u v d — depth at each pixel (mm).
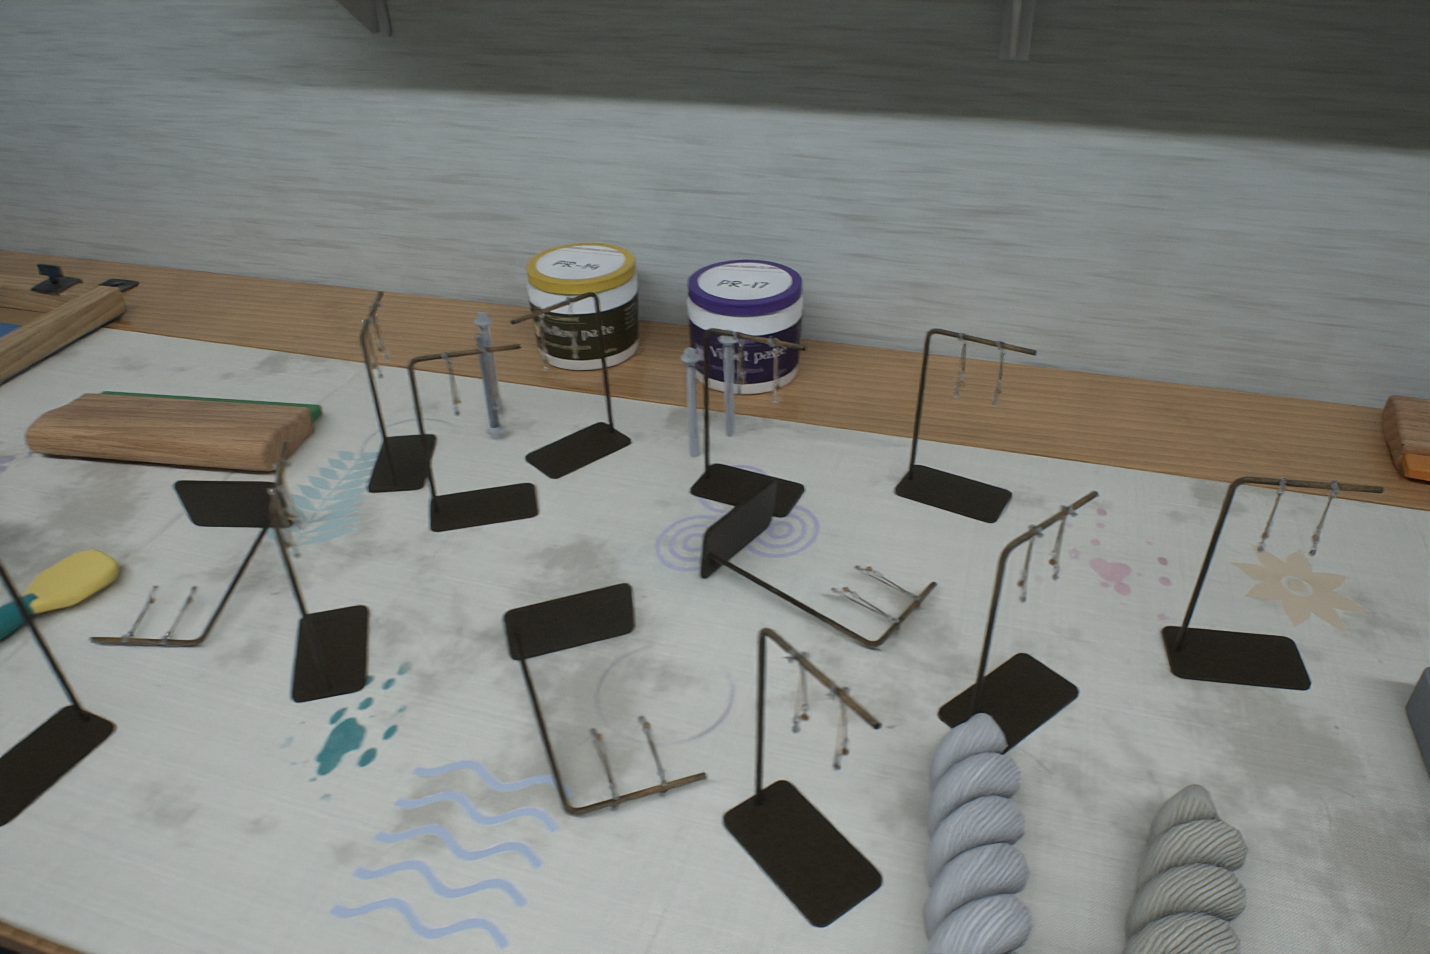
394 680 664
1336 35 780
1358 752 591
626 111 995
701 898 527
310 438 923
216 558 778
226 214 1218
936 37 873
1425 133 796
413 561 769
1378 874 523
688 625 702
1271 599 705
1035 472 845
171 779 600
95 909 527
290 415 904
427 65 1033
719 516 806
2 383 1032
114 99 1177
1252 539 762
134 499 848
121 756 615
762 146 973
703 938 508
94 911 526
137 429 880
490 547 781
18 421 965
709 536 715
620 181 1038
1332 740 599
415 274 1180
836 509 810
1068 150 889
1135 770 587
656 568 754
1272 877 525
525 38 986
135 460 882
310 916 523
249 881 541
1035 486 828
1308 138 825
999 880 482
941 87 894
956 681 651
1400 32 765
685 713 635
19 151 1266
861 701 639
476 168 1080
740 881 535
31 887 539
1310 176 840
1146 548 757
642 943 507
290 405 940
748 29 918
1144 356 968
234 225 1224
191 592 724
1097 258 932
